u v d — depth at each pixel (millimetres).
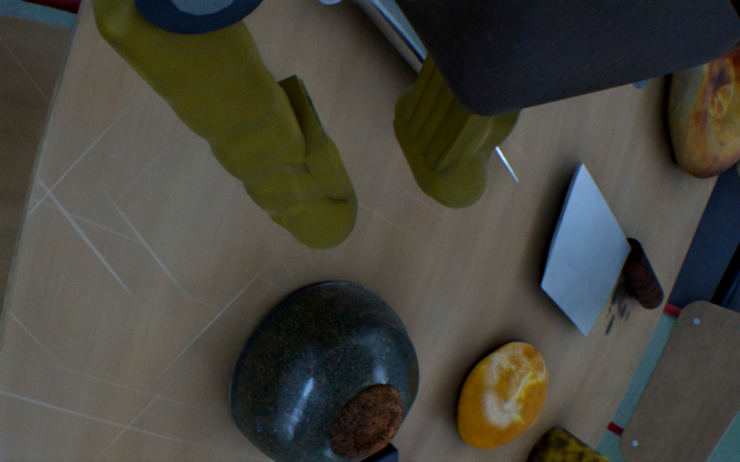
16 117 475
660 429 719
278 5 259
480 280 380
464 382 402
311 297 312
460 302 380
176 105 86
